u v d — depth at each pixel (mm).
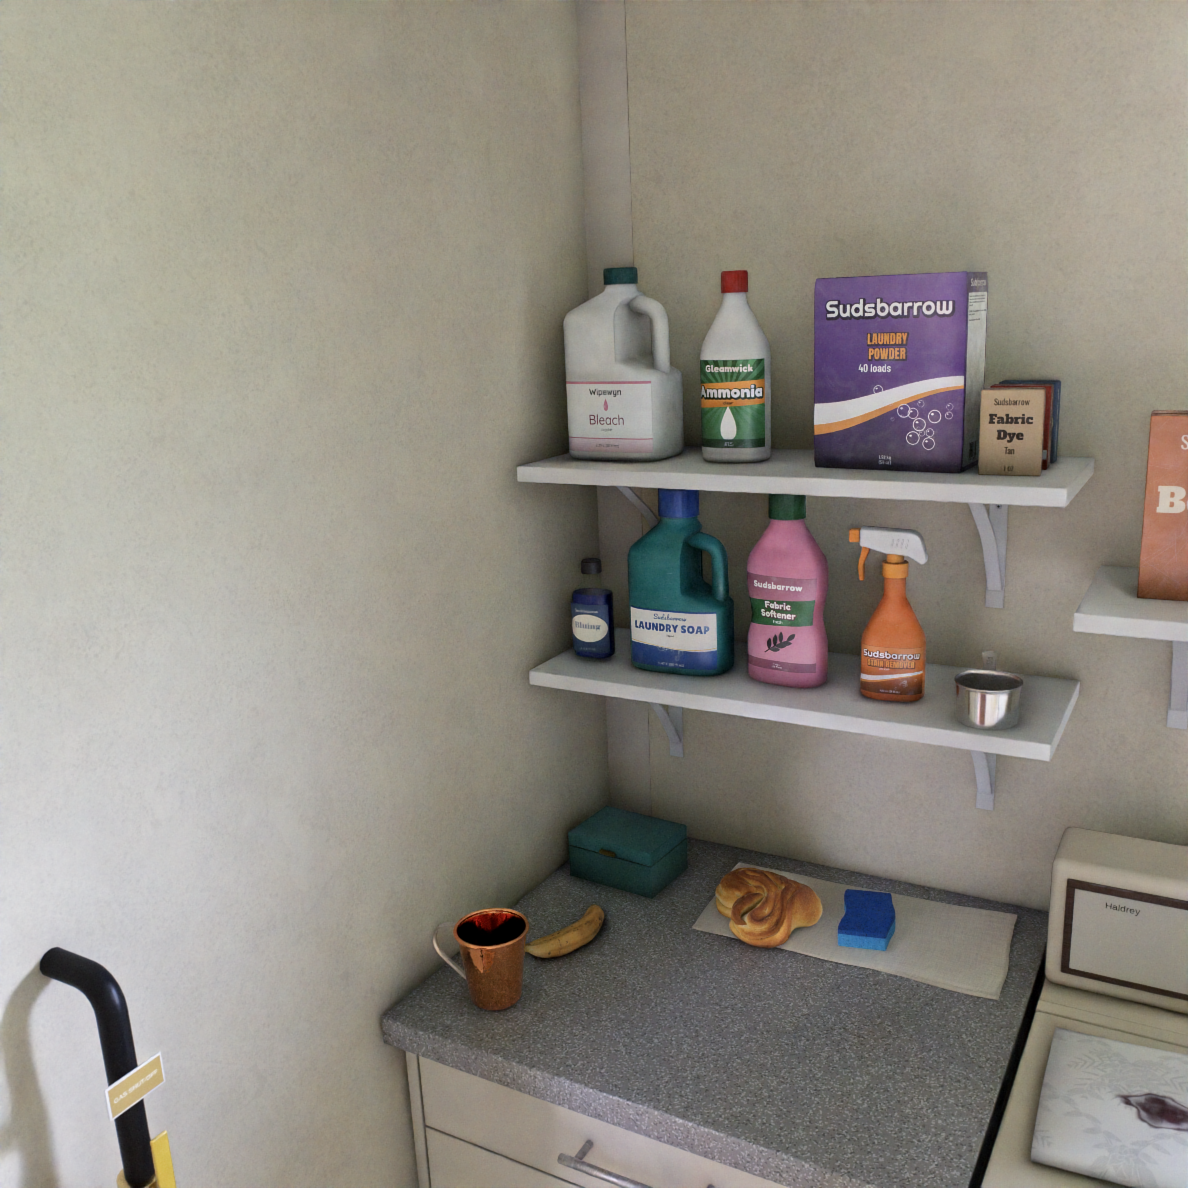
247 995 1245
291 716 1268
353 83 1265
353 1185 1435
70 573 1010
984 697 1352
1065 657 1525
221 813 1190
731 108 1572
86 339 1004
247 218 1151
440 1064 1468
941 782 1653
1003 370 1478
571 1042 1377
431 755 1501
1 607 956
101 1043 996
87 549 1023
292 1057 1317
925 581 1595
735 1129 1220
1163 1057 1256
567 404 1611
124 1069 1001
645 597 1604
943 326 1331
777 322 1612
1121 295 1389
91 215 997
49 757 1008
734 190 1597
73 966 998
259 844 1242
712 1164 1282
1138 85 1328
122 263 1028
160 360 1074
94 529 1028
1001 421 1322
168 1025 1152
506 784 1667
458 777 1559
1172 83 1310
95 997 984
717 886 1663
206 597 1148
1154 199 1347
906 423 1381
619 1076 1312
